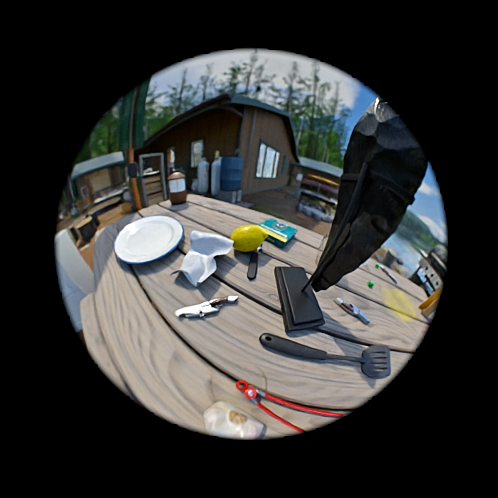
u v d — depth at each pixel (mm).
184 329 151
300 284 230
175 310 174
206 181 3434
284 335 166
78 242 837
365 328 155
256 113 2341
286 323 173
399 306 177
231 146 2721
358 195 104
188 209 557
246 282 255
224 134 2586
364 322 168
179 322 158
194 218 478
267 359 131
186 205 605
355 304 213
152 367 80
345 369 96
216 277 272
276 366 121
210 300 196
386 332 128
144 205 1670
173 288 210
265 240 402
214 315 185
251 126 2537
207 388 82
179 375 87
